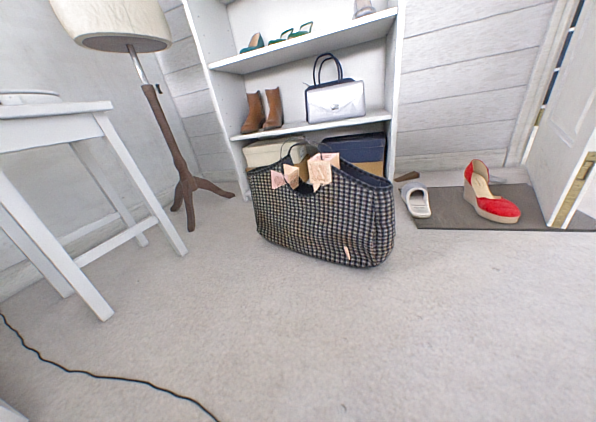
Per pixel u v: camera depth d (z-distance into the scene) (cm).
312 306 49.4
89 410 37.8
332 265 60.4
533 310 40.5
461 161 104.3
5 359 50.4
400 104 101.9
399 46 65.1
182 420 34.3
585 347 34.1
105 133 55.7
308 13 91.8
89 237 94.1
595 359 32.6
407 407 31.3
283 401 34.4
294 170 58.9
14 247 74.6
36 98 46.7
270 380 37.3
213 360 42.1
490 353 35.5
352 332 42.5
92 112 53.2
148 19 74.5
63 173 87.2
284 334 44.4
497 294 44.5
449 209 74.9
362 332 42.1
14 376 46.1
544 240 55.6
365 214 47.8
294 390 35.4
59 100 52.4
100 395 39.8
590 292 41.7
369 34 79.9
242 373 39.1
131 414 36.2
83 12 63.9
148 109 122.6
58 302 65.8
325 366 37.9
